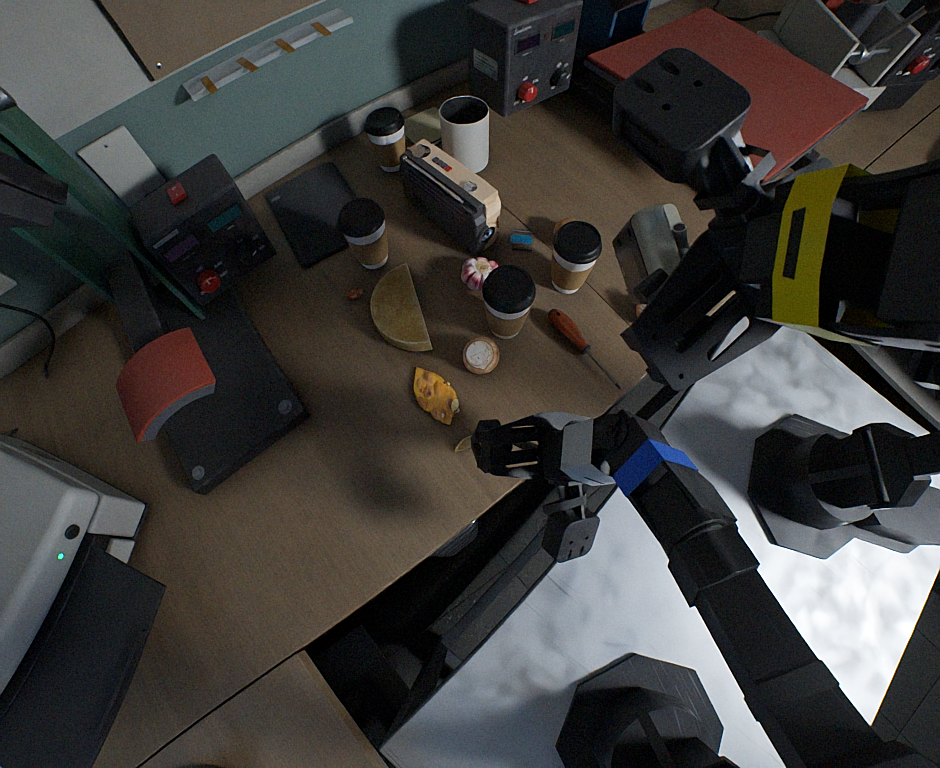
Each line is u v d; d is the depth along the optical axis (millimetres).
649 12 980
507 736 487
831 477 484
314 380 627
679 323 208
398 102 805
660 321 208
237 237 570
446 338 643
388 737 502
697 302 207
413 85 792
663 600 540
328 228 717
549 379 616
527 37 579
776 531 553
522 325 611
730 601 230
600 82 856
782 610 218
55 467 496
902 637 500
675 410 633
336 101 735
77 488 441
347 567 536
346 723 470
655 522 298
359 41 663
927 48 707
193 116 587
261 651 498
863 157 776
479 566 1328
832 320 149
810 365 650
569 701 500
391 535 549
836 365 648
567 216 717
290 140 740
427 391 605
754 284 164
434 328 649
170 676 485
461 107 699
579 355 627
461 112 709
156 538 550
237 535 552
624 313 649
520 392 611
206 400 589
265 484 576
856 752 163
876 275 138
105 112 503
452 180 612
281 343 650
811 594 527
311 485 574
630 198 730
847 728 171
